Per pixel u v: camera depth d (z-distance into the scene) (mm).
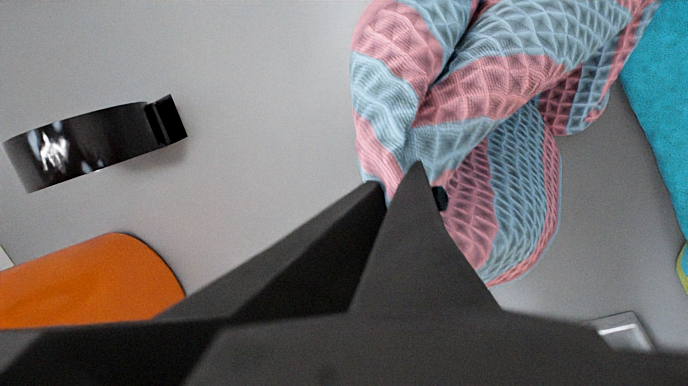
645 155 272
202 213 471
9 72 536
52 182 352
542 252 195
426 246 55
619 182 283
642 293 301
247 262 71
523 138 229
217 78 398
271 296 61
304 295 67
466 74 117
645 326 308
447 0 130
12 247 697
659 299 297
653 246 288
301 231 77
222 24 375
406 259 54
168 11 396
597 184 289
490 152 195
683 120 253
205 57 396
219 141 424
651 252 289
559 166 252
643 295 301
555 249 317
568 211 304
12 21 499
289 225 422
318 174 386
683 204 262
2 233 695
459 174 161
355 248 80
